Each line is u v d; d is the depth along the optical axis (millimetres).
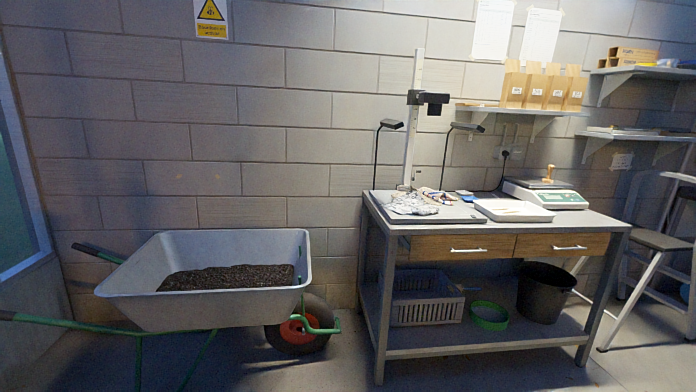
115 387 1453
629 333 2001
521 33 1729
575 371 1680
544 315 1679
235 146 1681
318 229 1896
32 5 1376
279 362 1639
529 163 1977
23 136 1509
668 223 2237
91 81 1494
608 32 1801
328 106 1691
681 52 1907
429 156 1863
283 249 1791
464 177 1939
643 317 2171
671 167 2151
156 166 1651
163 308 1221
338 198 1856
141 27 1460
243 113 1637
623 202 2179
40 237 1655
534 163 1983
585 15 1752
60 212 1647
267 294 1250
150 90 1542
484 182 1973
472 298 1911
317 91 1663
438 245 1338
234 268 1708
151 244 1573
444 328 1636
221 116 1626
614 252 1509
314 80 1641
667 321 2141
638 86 1932
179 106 1582
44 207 1631
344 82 1667
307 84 1642
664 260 2307
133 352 1655
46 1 1379
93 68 1479
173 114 1589
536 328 1672
